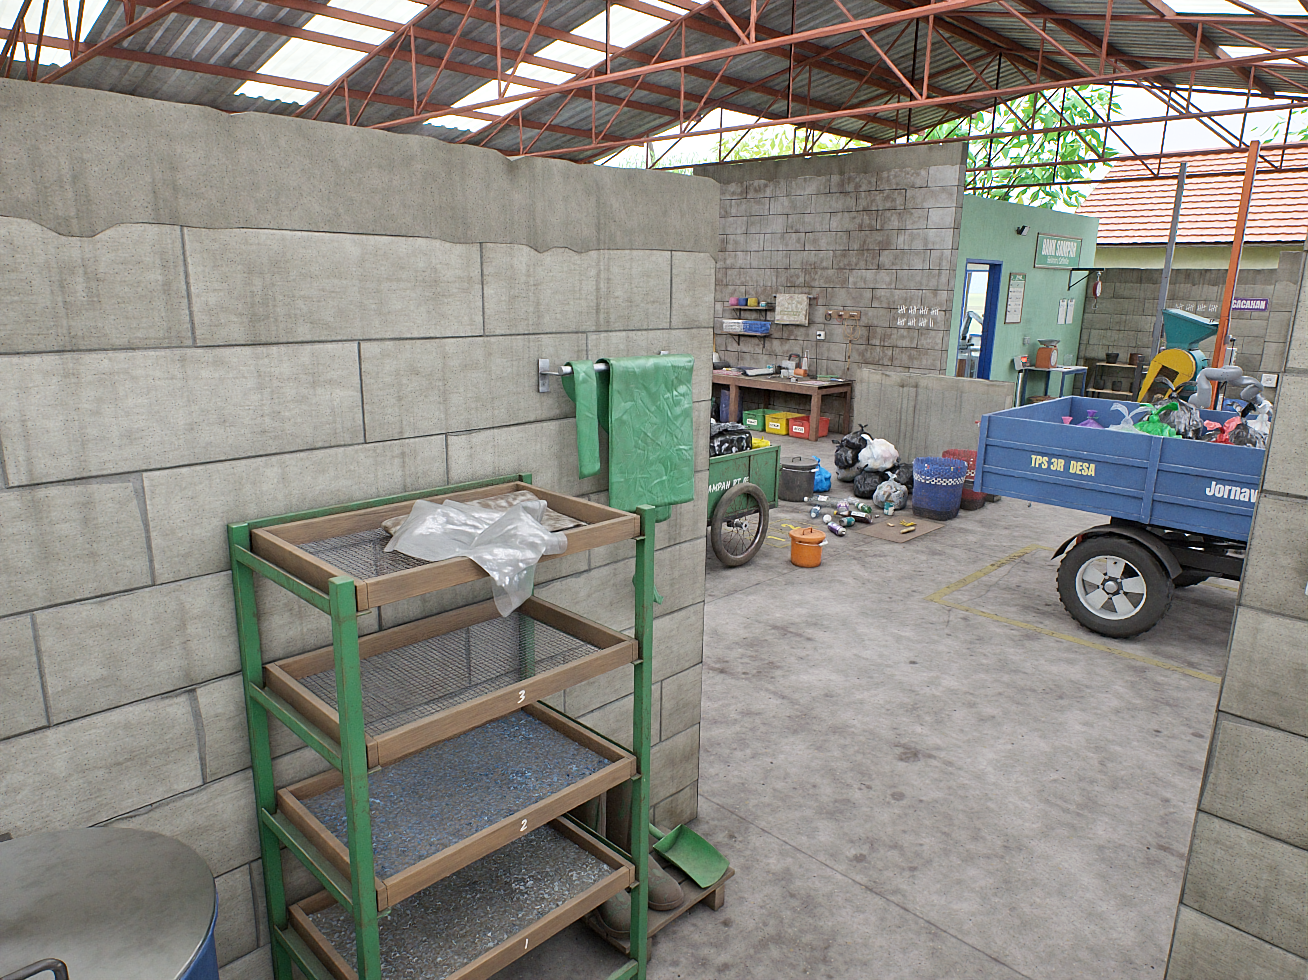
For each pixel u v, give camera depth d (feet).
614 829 8.025
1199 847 5.547
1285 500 4.930
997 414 15.803
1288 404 4.848
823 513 22.337
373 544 5.603
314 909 6.162
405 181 5.801
